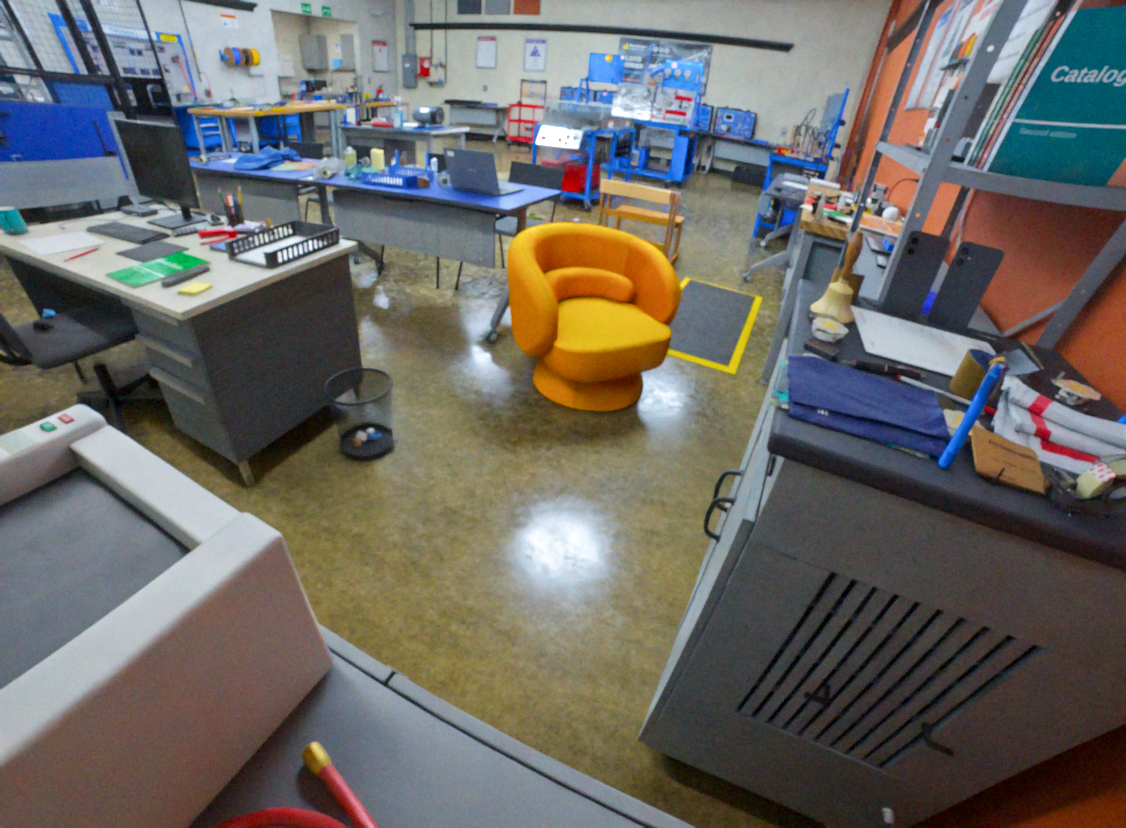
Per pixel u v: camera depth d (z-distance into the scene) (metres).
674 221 3.951
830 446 0.557
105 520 0.436
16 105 3.453
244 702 0.403
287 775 0.428
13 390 2.173
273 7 8.080
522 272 2.123
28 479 0.452
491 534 1.749
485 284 3.579
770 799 0.989
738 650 0.789
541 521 1.817
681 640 1.012
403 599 1.504
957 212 1.820
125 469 0.453
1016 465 0.533
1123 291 0.863
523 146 10.190
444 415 2.285
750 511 0.670
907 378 0.700
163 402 2.194
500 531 1.764
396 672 0.538
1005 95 0.966
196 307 1.380
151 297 1.413
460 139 4.759
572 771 0.463
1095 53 0.810
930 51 3.406
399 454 2.047
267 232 1.819
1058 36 0.825
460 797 0.432
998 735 0.641
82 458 0.469
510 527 1.783
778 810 1.073
